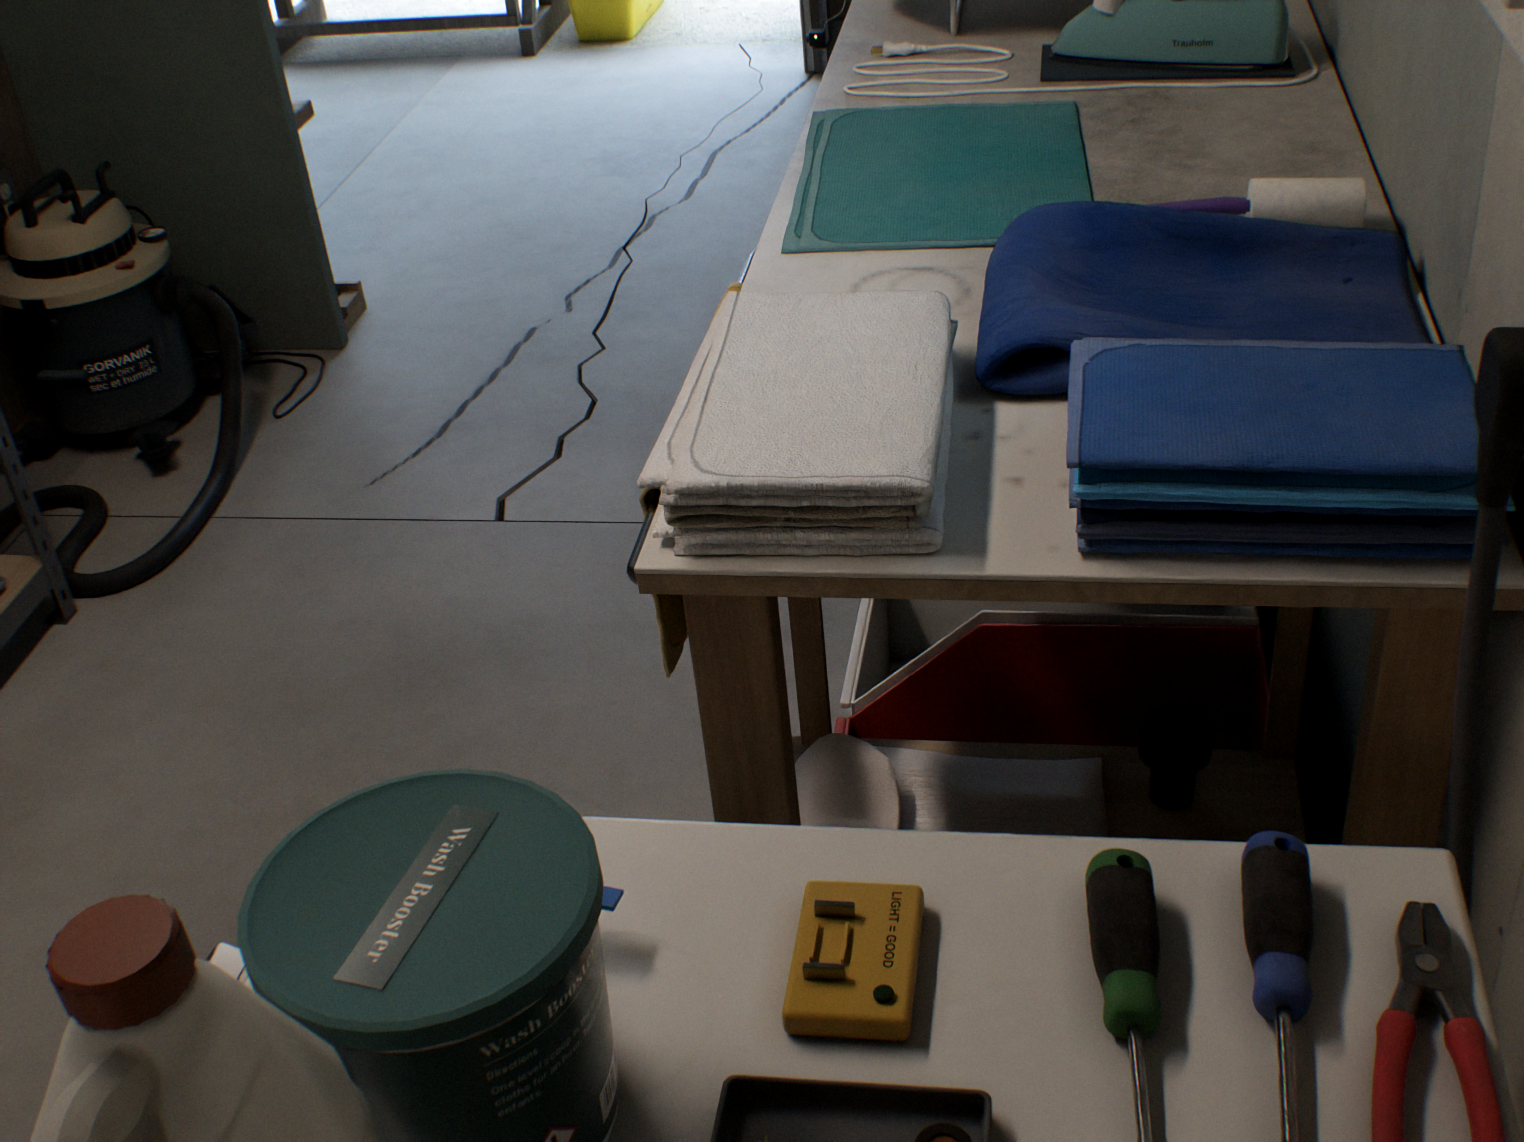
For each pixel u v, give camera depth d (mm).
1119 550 1165
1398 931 791
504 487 3072
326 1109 540
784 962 824
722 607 1231
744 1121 743
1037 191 1715
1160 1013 758
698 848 895
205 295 3167
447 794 728
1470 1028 737
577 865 686
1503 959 1179
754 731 1296
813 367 1314
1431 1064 742
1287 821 1537
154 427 3153
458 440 3231
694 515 1208
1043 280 1458
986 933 829
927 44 2154
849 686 2183
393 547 2933
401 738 2495
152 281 3160
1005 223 1653
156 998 490
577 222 4083
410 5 5860
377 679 2620
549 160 4453
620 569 2822
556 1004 660
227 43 3231
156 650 2729
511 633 2695
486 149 4564
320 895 682
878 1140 730
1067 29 2022
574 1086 694
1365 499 1108
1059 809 1552
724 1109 737
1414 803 1247
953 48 2112
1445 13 1413
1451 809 1061
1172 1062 755
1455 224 1375
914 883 861
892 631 2526
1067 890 849
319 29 5298
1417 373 1206
